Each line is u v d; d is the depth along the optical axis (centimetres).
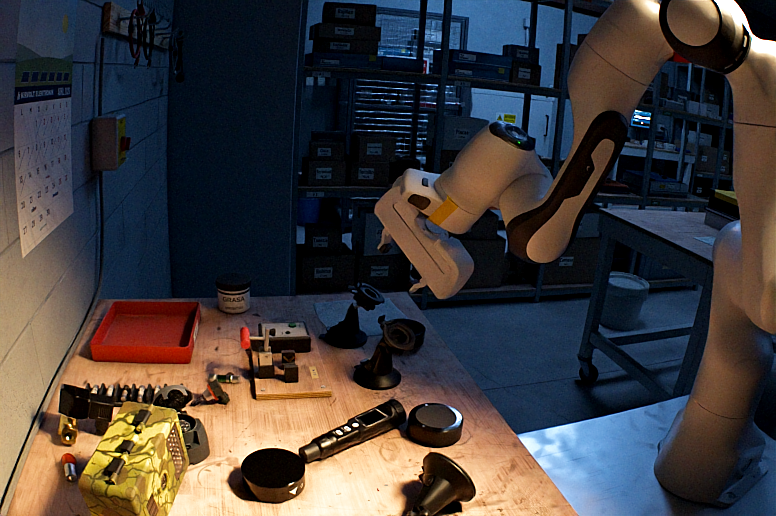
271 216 264.1
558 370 258.2
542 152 485.4
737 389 61.0
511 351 275.7
